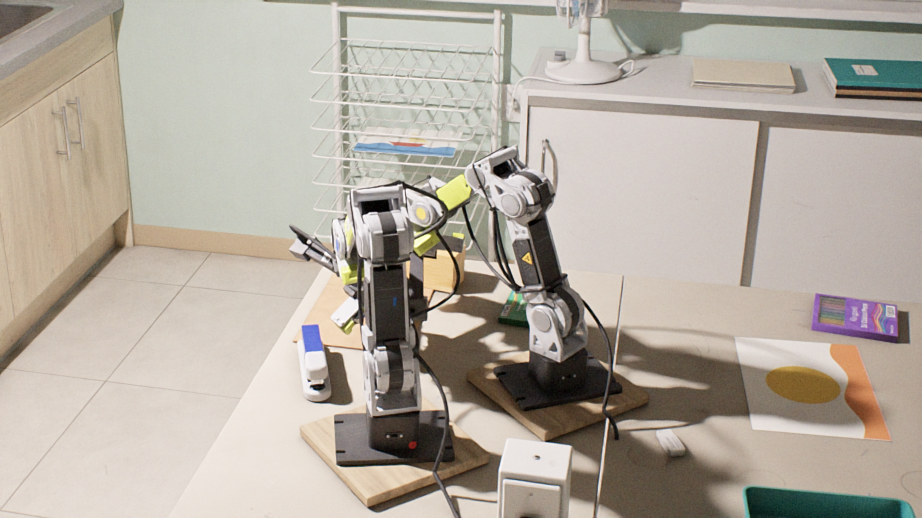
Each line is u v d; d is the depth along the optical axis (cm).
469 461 186.8
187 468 313.5
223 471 188.5
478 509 179.1
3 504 301.3
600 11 337.1
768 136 328.1
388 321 185.2
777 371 212.0
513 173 204.2
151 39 403.2
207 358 363.2
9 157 345.6
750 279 344.8
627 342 222.1
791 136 326.5
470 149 390.4
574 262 353.1
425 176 397.9
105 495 303.8
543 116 338.5
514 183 196.4
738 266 341.3
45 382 352.4
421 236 203.4
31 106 355.8
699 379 210.4
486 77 379.9
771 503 175.1
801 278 341.0
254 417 201.9
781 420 198.4
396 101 390.4
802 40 352.3
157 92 410.2
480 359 217.6
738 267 341.4
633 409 202.3
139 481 308.8
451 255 219.0
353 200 184.9
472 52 363.8
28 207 358.4
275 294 399.4
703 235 340.4
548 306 198.9
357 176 403.9
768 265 341.9
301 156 406.2
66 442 324.9
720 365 214.4
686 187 336.3
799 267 339.9
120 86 412.8
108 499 302.3
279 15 388.9
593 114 334.8
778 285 343.4
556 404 200.2
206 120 409.7
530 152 343.5
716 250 341.1
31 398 344.8
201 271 415.4
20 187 352.9
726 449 191.7
